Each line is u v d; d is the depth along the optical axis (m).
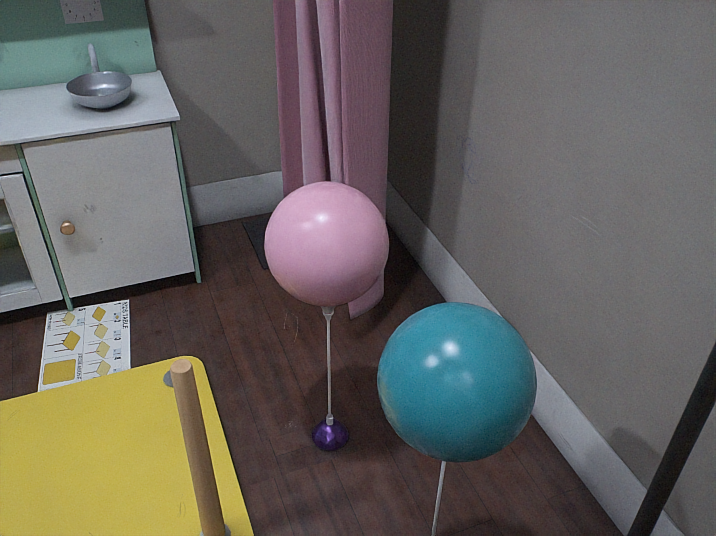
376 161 1.496
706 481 1.124
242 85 1.977
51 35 1.691
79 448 1.475
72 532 1.321
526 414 0.898
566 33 1.211
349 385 1.654
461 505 1.401
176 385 1.039
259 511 1.382
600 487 1.394
